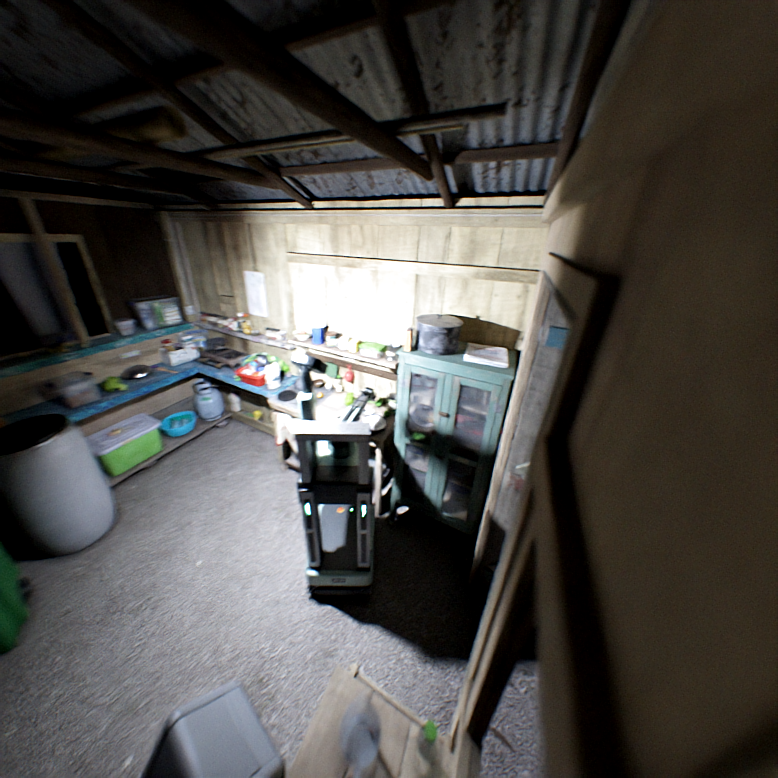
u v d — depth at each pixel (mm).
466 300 2003
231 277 2984
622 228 395
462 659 1714
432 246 1983
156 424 2998
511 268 1807
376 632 1818
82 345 2650
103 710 1491
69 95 1651
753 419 139
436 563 2214
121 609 1886
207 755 857
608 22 718
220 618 1859
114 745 1391
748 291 158
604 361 355
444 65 1043
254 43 519
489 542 1806
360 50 1049
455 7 869
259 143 1368
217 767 844
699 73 162
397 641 1781
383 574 2130
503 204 1710
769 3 114
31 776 1306
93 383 2786
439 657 1717
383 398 2656
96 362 2777
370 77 1163
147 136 1298
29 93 1703
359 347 2557
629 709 183
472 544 2179
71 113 1719
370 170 1714
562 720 201
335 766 835
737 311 163
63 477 1999
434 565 2200
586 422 374
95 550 2224
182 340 3292
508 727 1480
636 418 249
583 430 379
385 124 1083
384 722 913
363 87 1206
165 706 1510
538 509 394
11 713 1472
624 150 299
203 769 822
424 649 1750
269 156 1883
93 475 2203
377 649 1743
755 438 136
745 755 116
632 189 387
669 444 198
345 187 2087
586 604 251
